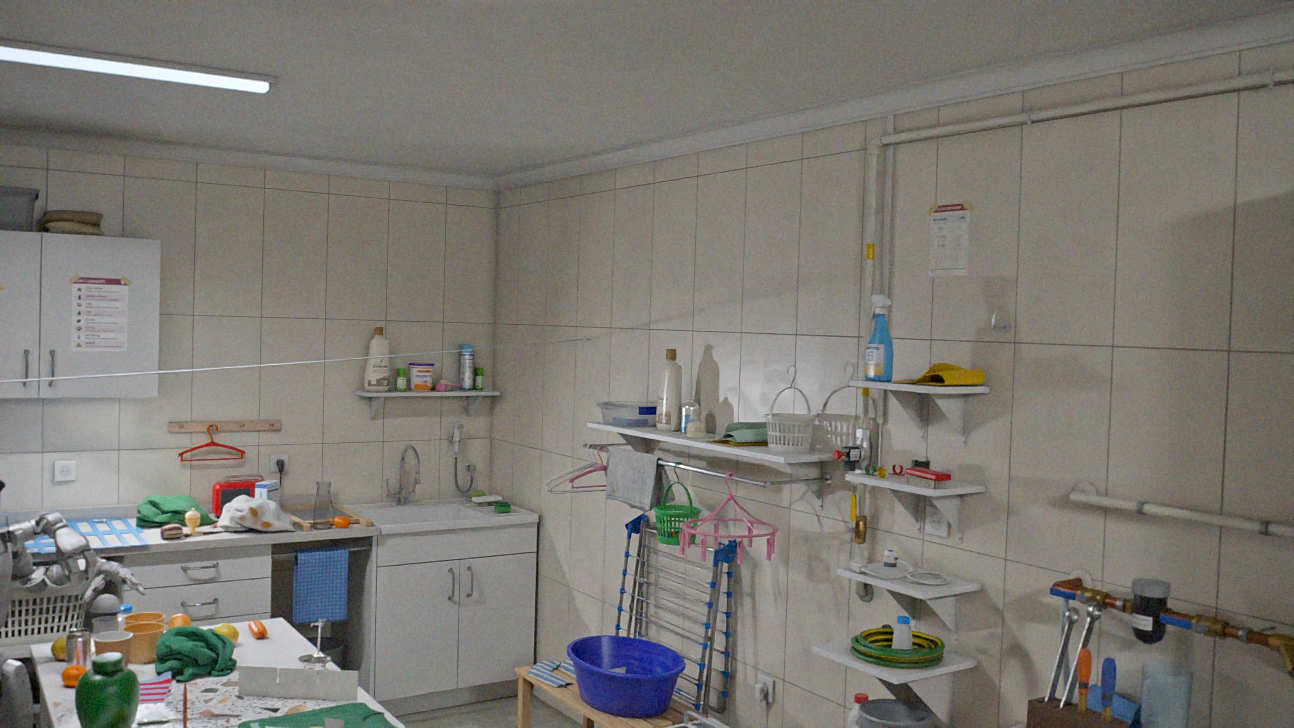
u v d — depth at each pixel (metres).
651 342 4.547
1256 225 2.476
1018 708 3.006
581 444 5.017
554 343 5.241
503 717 5.056
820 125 3.691
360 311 5.397
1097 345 2.819
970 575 3.153
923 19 2.608
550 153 4.890
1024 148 3.013
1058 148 2.921
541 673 4.274
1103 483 2.798
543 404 5.326
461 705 5.195
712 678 4.172
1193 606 2.591
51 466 4.673
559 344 5.200
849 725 3.330
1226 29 2.505
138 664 3.151
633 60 3.114
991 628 3.087
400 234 5.494
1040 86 2.960
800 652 3.758
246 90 3.677
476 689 5.242
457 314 5.679
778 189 3.884
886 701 3.290
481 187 5.715
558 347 5.207
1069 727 2.470
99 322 4.447
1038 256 2.972
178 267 4.927
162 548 4.352
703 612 4.225
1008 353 3.052
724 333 4.136
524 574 5.293
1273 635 2.305
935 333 3.274
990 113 3.111
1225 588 2.526
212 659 3.084
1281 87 2.430
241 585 4.566
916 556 3.326
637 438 4.532
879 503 3.458
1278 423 2.430
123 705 2.527
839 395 3.615
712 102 3.667
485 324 5.768
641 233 4.619
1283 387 2.422
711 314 4.205
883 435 3.447
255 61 3.248
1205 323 2.576
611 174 4.826
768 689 3.882
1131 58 2.725
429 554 5.022
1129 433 2.739
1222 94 2.545
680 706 3.977
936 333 3.271
